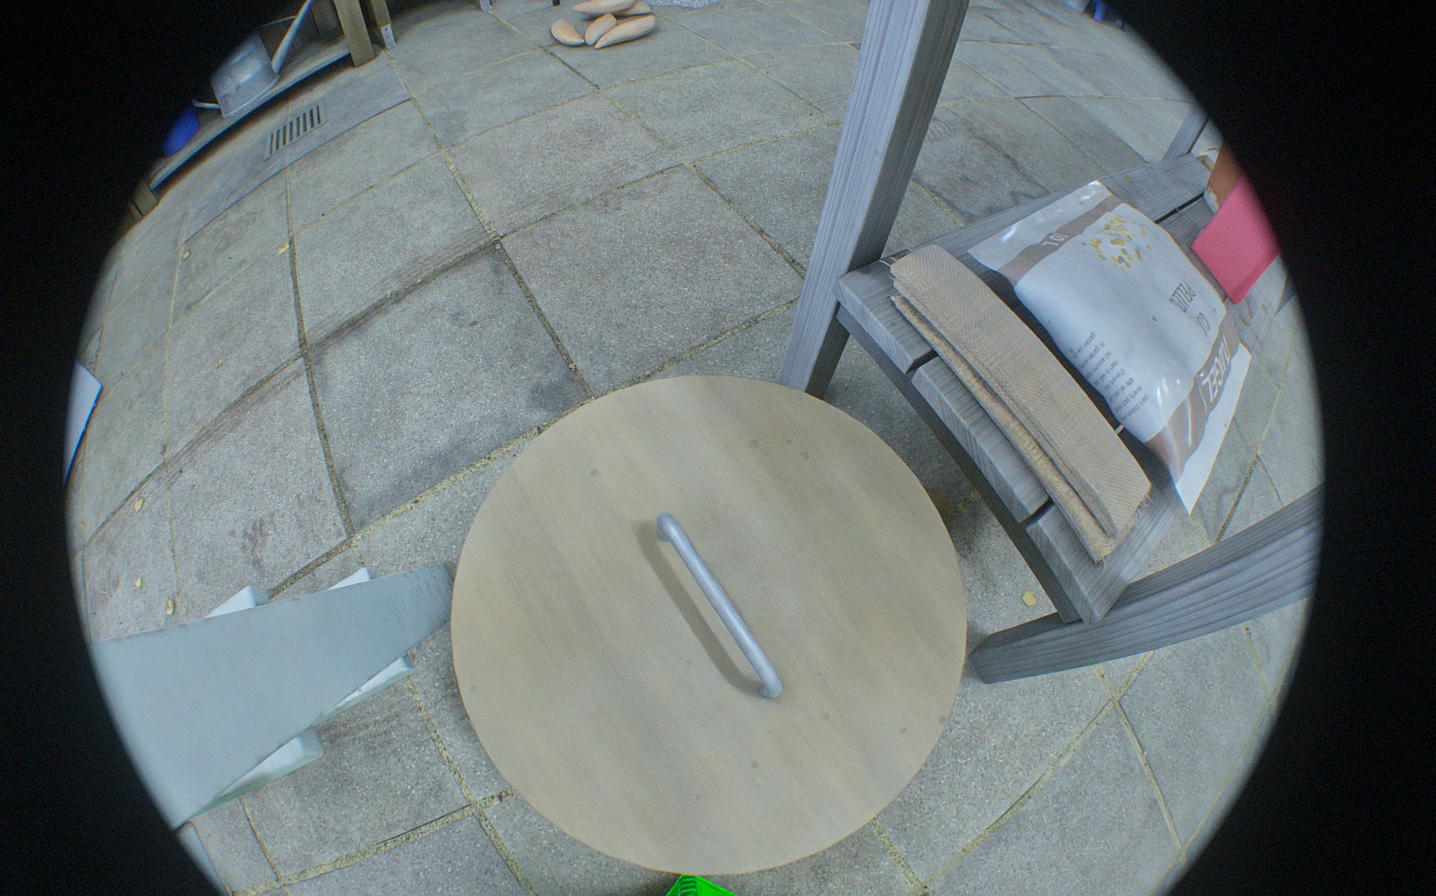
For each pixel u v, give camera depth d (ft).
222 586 1.924
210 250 2.801
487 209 2.764
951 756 1.787
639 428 1.216
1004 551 2.091
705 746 0.975
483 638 1.038
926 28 0.779
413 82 3.508
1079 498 1.180
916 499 1.169
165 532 1.997
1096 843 1.578
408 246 2.664
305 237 2.752
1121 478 1.137
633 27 3.500
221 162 3.351
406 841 1.602
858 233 1.364
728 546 1.123
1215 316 1.265
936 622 1.068
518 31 3.841
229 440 2.205
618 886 1.598
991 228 1.632
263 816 1.543
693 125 3.086
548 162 2.925
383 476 2.153
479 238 2.668
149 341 2.493
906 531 1.141
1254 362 1.535
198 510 2.054
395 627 1.208
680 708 1.002
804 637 1.057
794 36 3.776
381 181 2.926
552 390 2.318
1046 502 1.332
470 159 2.964
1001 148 3.251
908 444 2.263
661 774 0.952
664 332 2.435
